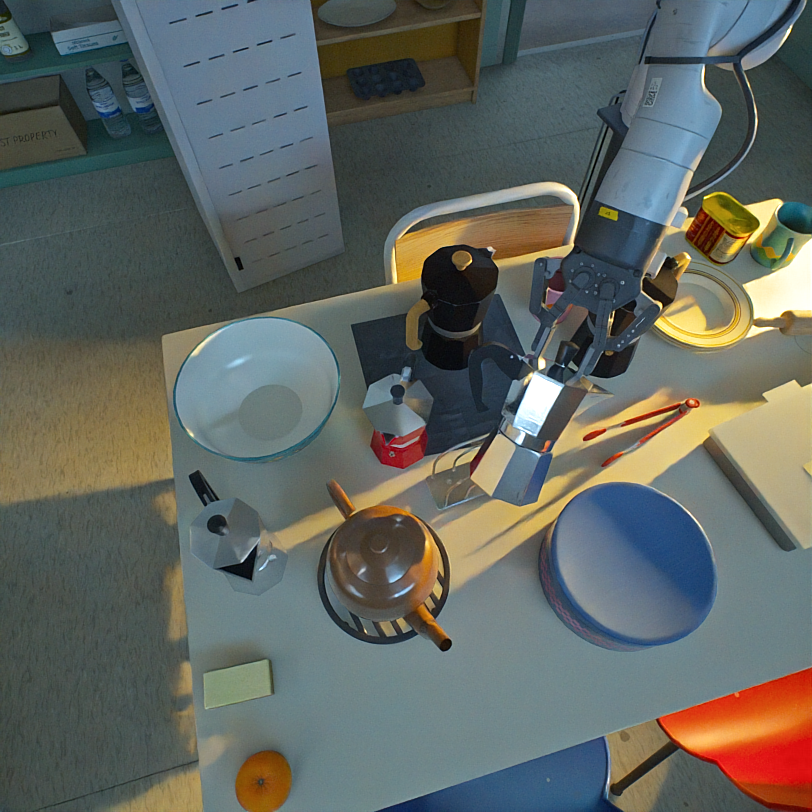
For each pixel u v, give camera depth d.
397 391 0.725
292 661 0.724
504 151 2.293
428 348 0.910
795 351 0.937
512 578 0.770
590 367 0.601
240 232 1.762
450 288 0.777
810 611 0.744
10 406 1.761
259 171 1.622
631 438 0.867
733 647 0.725
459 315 0.798
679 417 0.858
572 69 2.550
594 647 0.727
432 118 2.400
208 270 2.014
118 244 2.080
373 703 0.700
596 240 0.538
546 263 0.591
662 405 0.893
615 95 1.214
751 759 0.861
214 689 0.688
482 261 0.800
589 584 0.682
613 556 0.698
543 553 0.749
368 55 2.382
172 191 2.210
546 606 0.752
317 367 0.888
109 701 1.367
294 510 0.820
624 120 1.172
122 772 1.297
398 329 0.969
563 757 0.906
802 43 2.446
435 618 0.731
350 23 2.100
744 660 0.717
